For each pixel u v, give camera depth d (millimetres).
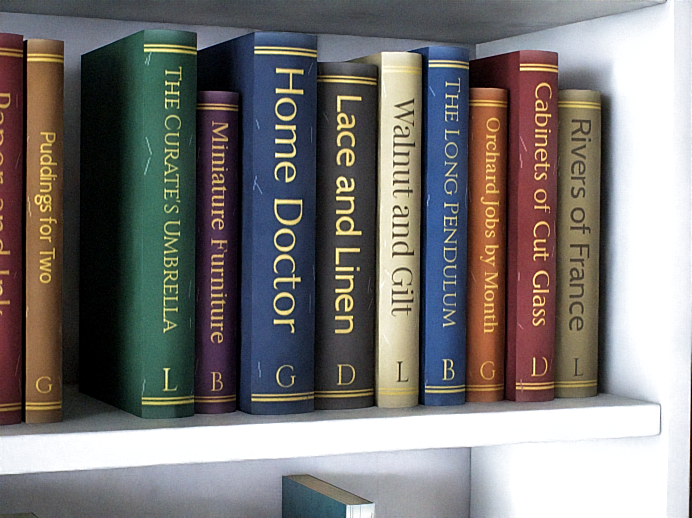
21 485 1001
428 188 893
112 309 878
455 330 897
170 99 819
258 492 1073
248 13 974
